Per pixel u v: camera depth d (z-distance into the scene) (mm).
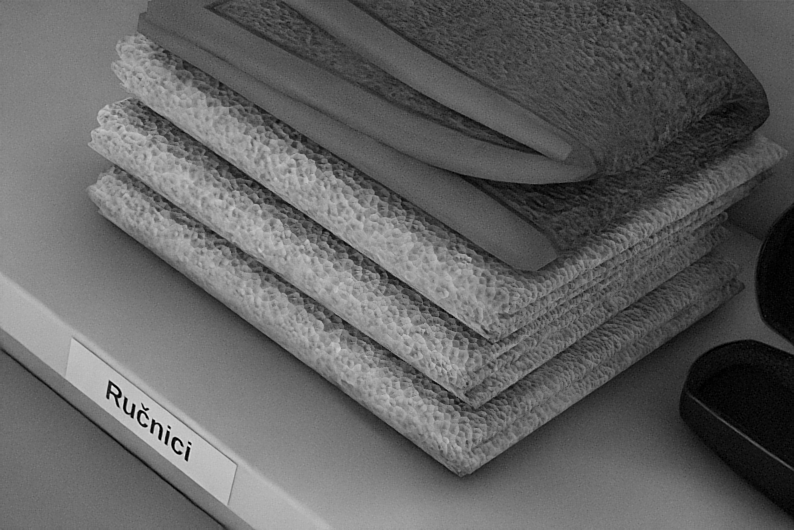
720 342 600
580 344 542
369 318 506
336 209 502
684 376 578
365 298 506
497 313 476
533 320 508
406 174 485
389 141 493
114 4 700
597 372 545
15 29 665
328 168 506
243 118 520
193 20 518
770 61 641
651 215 525
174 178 538
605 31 552
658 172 531
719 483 535
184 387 514
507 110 495
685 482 532
